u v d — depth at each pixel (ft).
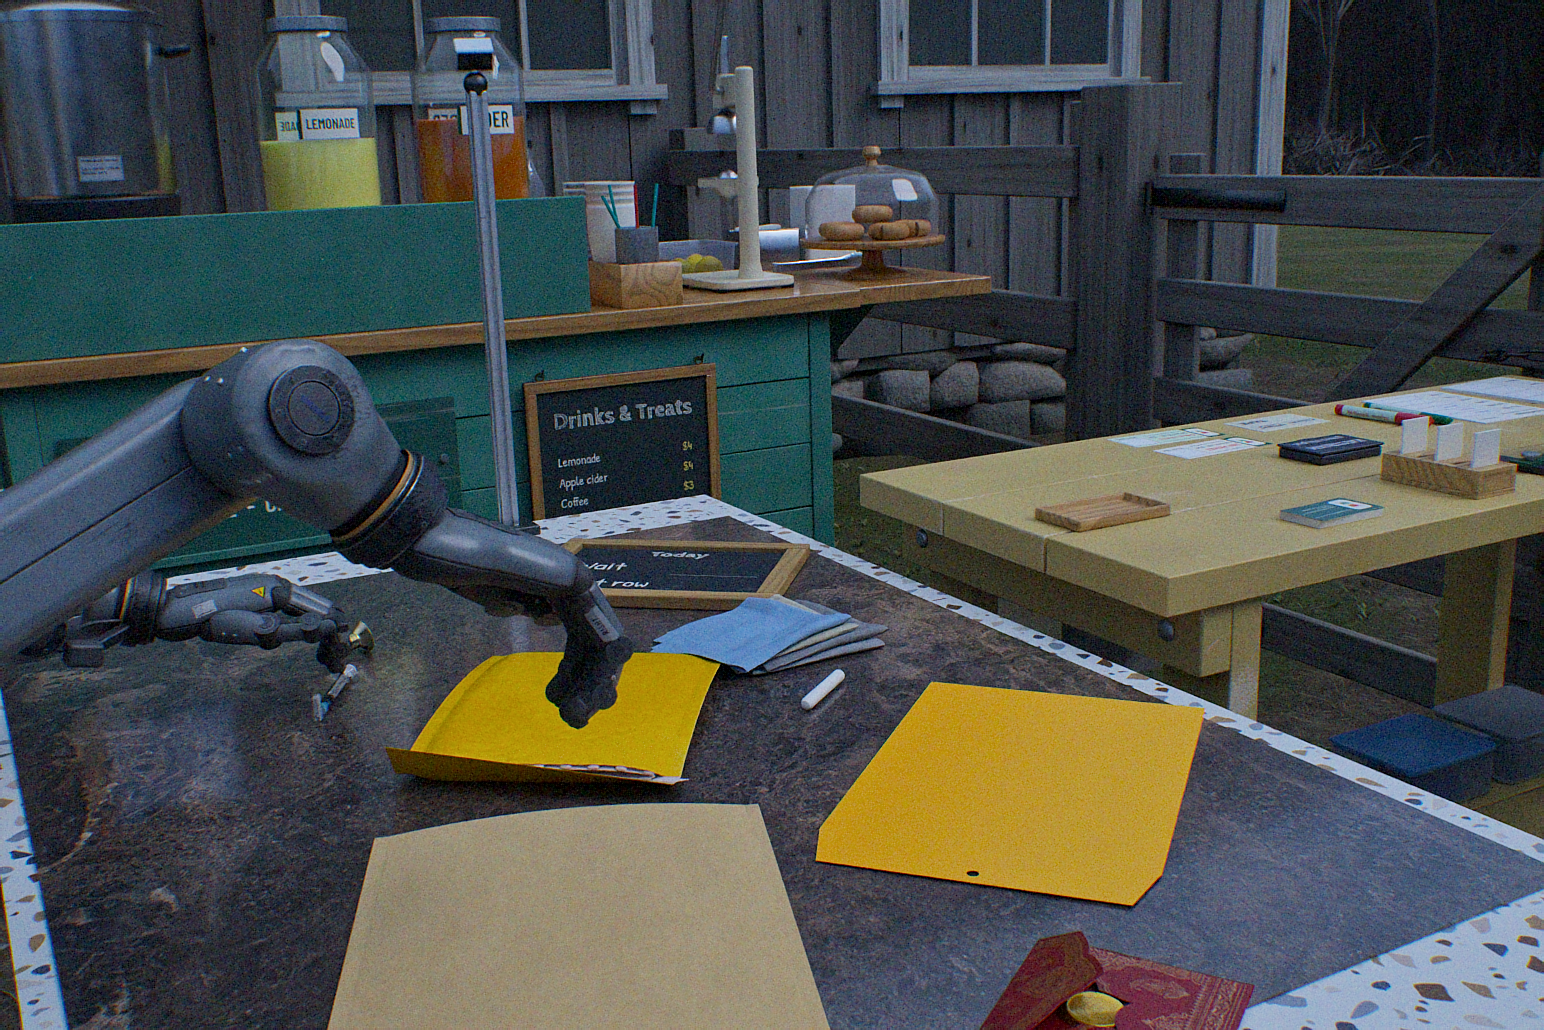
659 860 3.242
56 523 2.352
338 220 7.803
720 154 15.173
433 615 5.100
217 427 2.372
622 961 2.838
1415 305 8.568
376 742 4.031
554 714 3.983
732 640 4.585
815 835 3.416
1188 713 4.035
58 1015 2.812
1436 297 8.357
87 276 7.300
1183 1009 2.687
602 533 6.115
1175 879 3.165
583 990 2.743
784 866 3.277
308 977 2.900
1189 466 5.764
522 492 8.642
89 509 2.387
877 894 3.144
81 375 7.326
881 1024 2.687
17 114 7.240
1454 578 7.487
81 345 7.348
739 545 5.663
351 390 2.455
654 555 5.640
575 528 6.207
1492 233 8.092
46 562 2.337
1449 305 8.292
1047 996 2.666
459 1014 2.695
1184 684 4.814
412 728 4.119
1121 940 2.936
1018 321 11.360
